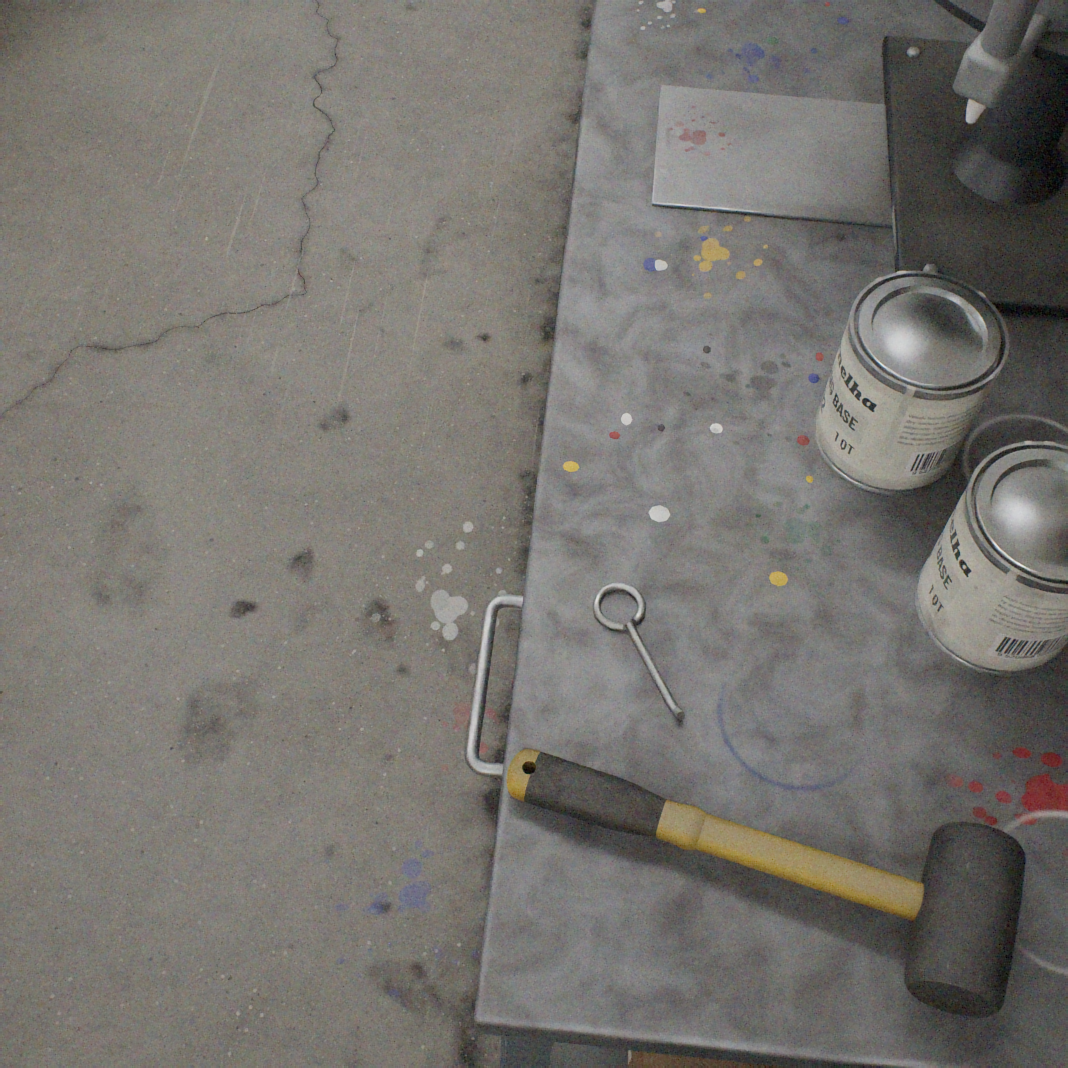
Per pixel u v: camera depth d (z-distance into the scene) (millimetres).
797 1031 787
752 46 1255
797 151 1176
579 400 1029
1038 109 1072
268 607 1917
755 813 857
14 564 1944
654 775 869
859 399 927
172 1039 1604
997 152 1121
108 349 2158
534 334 2199
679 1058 1252
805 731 888
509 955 806
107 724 1816
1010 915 776
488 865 1727
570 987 797
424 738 1817
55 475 2027
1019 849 799
